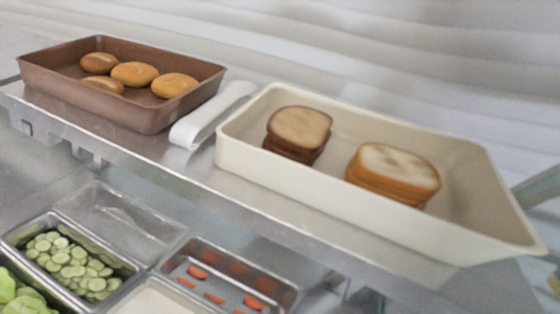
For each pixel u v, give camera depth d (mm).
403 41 519
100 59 743
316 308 594
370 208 317
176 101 527
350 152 477
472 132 502
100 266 801
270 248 756
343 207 342
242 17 736
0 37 1025
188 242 808
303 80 699
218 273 788
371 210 317
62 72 765
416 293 278
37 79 660
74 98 609
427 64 506
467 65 471
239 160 425
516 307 261
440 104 518
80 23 1108
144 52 758
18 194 967
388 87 570
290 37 679
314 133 431
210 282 767
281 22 678
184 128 488
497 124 478
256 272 711
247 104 499
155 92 648
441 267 290
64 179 1028
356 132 500
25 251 877
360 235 331
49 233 898
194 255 833
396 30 520
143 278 701
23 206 923
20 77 776
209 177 446
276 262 715
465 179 366
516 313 257
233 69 815
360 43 577
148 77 678
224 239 798
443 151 415
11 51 905
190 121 497
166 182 475
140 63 714
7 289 726
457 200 354
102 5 1009
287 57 704
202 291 744
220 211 426
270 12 685
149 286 718
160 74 747
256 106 536
